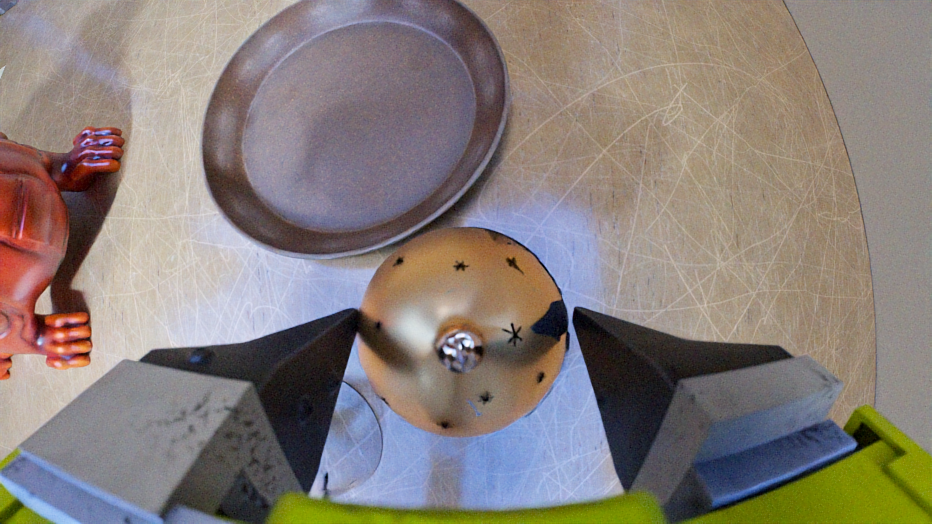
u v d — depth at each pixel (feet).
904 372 0.436
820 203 0.580
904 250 0.457
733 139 0.596
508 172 0.577
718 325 0.540
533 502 0.496
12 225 0.295
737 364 0.180
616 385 0.247
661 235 0.564
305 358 0.232
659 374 0.185
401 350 0.303
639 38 0.628
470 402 0.300
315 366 0.249
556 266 0.554
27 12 0.721
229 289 0.544
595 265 0.555
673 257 0.558
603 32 0.628
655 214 0.569
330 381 0.273
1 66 0.672
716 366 0.181
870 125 0.515
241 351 0.210
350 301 0.544
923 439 0.356
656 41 0.629
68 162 0.500
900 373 0.446
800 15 0.641
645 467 0.186
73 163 0.504
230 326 0.535
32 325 0.396
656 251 0.559
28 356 0.505
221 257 0.553
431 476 0.503
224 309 0.539
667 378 0.178
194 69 0.617
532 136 0.587
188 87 0.609
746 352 0.190
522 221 0.565
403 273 0.333
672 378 0.177
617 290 0.549
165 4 0.662
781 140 0.601
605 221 0.566
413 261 0.339
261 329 0.535
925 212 0.398
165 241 0.556
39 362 0.505
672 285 0.551
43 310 0.526
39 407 0.486
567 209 0.568
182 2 0.659
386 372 0.314
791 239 0.566
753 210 0.573
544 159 0.581
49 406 0.488
